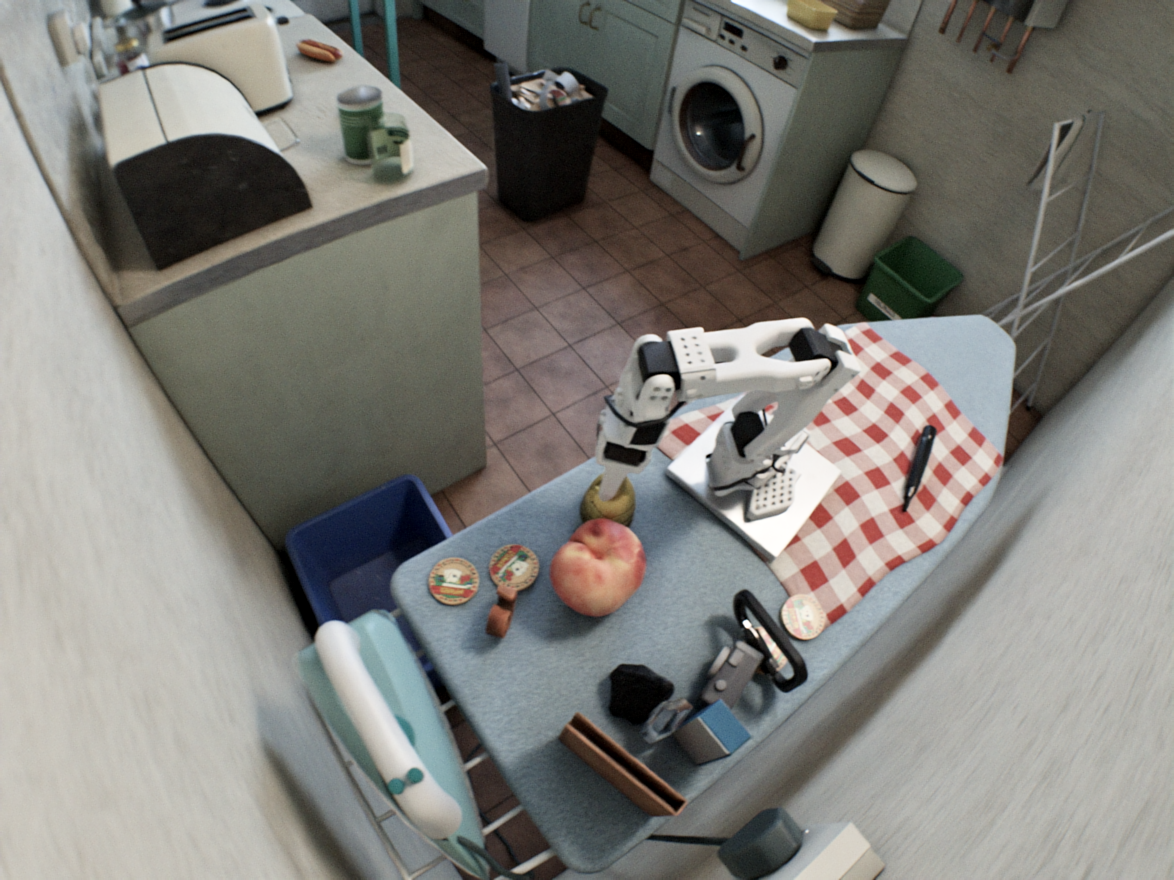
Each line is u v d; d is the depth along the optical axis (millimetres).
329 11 3497
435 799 404
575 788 506
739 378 471
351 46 3286
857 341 876
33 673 208
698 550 657
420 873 463
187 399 898
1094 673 272
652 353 479
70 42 715
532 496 675
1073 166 1425
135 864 199
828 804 451
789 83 1783
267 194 787
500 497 1634
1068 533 554
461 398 1385
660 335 2040
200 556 636
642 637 595
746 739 457
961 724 382
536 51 2758
